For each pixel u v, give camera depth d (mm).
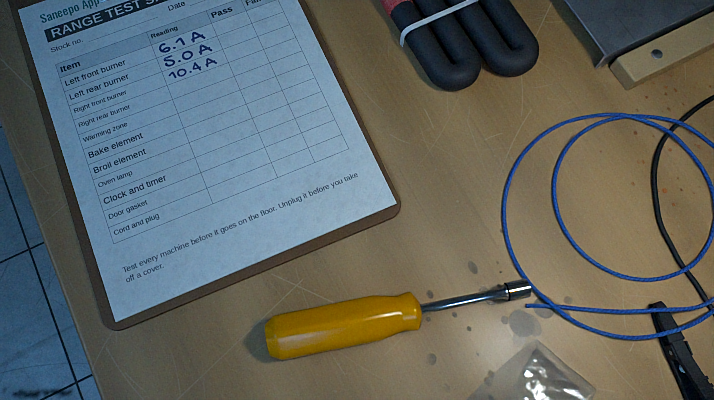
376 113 464
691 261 429
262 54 474
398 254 428
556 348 409
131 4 487
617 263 428
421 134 458
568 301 419
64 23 481
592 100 469
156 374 401
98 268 420
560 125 458
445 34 464
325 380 401
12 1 489
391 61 478
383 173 445
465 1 468
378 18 491
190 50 474
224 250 423
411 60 479
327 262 426
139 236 426
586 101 469
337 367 403
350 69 476
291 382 400
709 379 403
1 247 1347
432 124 461
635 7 472
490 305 418
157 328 411
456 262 427
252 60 472
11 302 1308
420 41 460
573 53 482
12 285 1320
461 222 436
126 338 408
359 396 398
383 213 435
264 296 418
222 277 419
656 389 401
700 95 471
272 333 382
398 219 437
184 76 467
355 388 399
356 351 407
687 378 398
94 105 458
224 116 456
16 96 466
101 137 450
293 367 403
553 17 493
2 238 1354
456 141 457
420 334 411
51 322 1296
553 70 477
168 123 454
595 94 471
